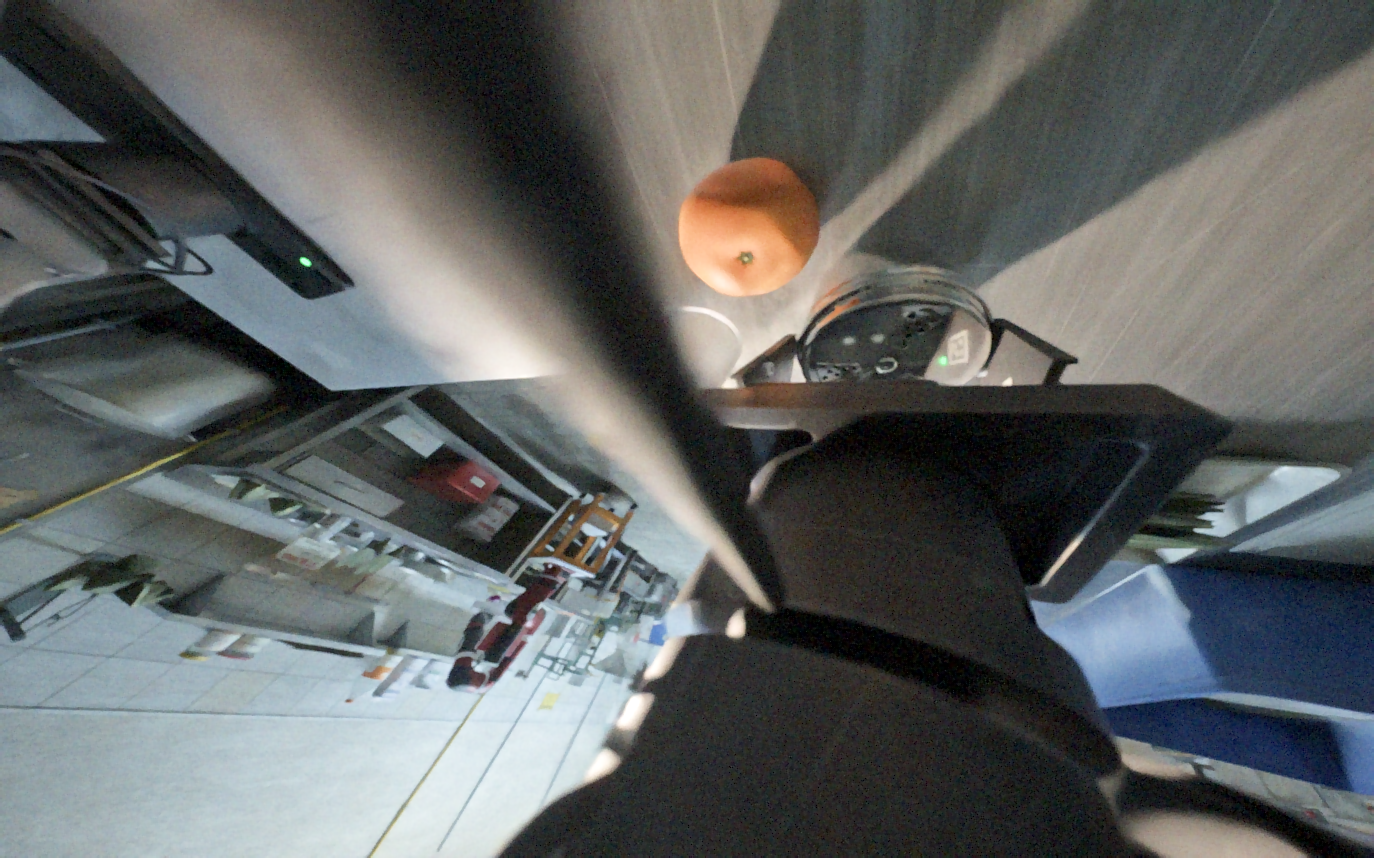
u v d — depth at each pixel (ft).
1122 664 1.237
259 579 5.346
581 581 11.324
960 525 0.190
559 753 10.888
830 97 0.476
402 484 7.018
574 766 11.485
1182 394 0.680
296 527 5.693
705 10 0.441
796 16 0.428
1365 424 0.642
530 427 6.282
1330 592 0.961
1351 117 0.389
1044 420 0.204
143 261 0.750
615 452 6.251
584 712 11.881
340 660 6.204
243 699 5.221
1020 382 0.321
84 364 3.413
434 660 7.161
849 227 0.593
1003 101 0.441
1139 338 0.620
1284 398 0.641
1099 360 0.667
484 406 6.079
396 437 5.985
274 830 5.519
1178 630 1.023
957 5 0.394
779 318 0.763
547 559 6.354
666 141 0.560
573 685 10.463
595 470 7.074
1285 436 0.697
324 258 0.941
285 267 0.971
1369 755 1.393
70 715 4.067
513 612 5.988
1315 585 0.982
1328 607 0.935
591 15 0.469
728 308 0.774
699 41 0.464
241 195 0.816
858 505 0.198
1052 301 0.607
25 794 3.851
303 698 5.792
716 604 0.165
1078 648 1.503
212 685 4.966
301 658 5.765
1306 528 0.857
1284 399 0.642
